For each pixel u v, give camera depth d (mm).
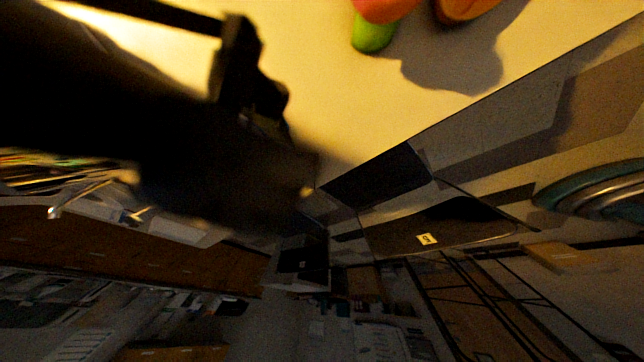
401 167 562
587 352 1171
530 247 1658
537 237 1574
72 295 1358
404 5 101
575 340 1232
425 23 144
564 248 1507
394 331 1942
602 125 711
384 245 603
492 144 821
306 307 3047
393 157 529
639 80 580
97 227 1405
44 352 1143
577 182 896
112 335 1385
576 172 922
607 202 815
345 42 157
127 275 1366
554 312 1384
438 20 142
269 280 1042
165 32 161
